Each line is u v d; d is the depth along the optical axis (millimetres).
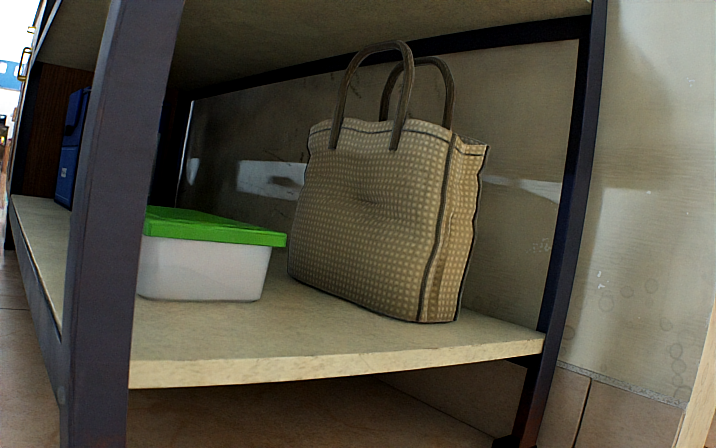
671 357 411
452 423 571
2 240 1192
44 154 1189
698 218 403
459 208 454
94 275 222
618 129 470
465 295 605
